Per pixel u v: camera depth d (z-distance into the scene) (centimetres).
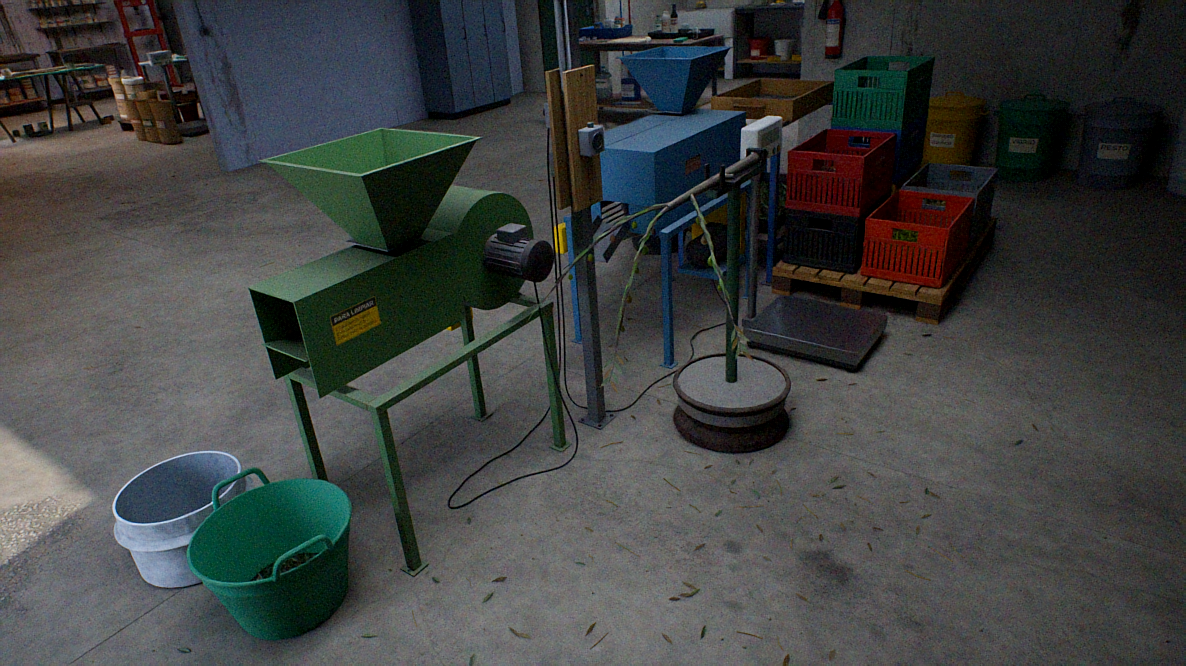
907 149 392.3
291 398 226.7
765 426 268.4
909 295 342.2
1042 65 519.3
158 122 864.3
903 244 341.1
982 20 529.4
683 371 285.8
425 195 207.7
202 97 698.7
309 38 762.5
